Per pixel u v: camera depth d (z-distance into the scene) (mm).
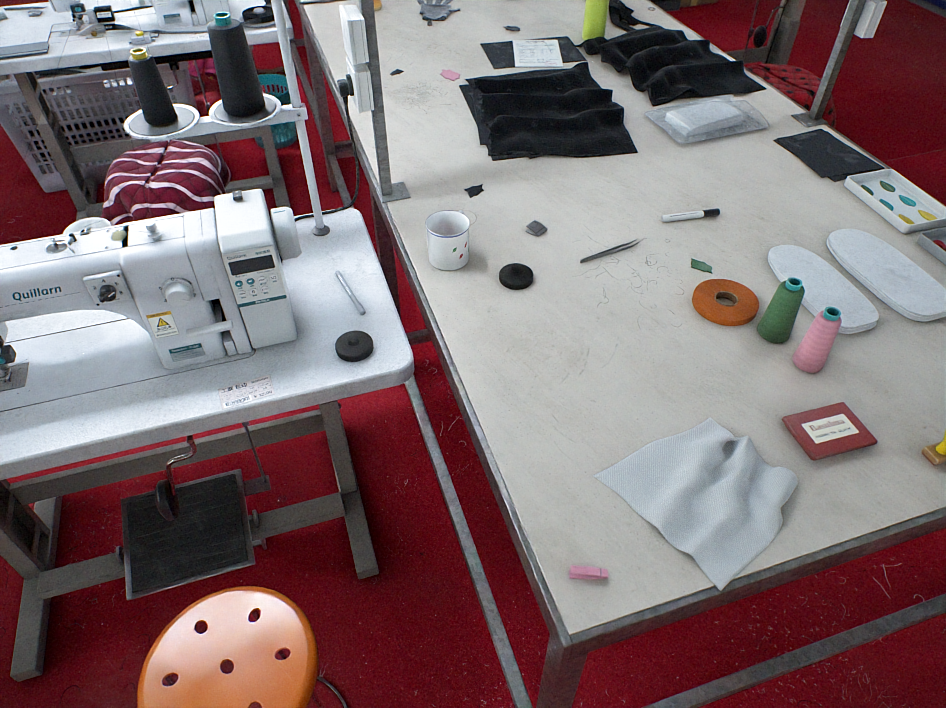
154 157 2295
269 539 1828
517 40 2256
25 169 3153
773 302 1221
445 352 1246
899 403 1160
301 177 3105
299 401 1200
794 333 1281
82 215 2808
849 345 1258
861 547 983
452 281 1388
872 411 1148
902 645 1632
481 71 2095
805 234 1501
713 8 4611
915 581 1745
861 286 1377
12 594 1721
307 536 1835
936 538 1831
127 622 1671
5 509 1673
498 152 1739
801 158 1719
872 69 3925
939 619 1676
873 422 1131
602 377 1202
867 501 1025
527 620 1674
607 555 963
